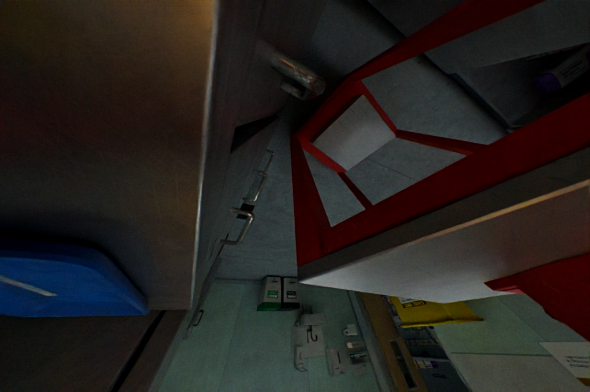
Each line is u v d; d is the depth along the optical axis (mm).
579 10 263
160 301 235
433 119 795
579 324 113
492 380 1435
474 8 178
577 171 52
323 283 126
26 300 168
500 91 612
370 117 569
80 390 216
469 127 840
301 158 377
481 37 380
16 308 166
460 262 105
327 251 117
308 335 2361
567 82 558
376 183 1118
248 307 2357
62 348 237
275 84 151
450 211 73
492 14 172
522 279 137
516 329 1425
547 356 1259
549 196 54
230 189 152
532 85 603
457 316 1452
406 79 660
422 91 697
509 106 658
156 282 165
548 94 632
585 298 108
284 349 2114
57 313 188
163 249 110
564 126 62
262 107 134
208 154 58
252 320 2242
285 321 2398
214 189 87
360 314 2872
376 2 418
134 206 75
